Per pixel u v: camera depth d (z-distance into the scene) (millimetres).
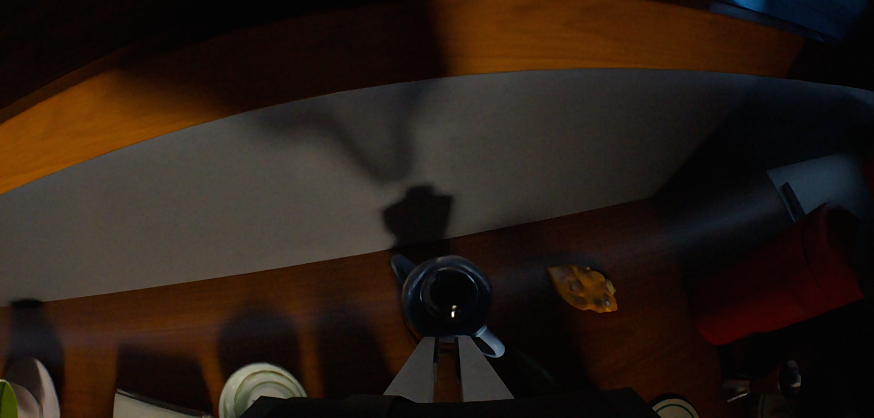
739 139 321
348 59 137
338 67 139
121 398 259
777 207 412
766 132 319
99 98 110
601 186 350
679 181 390
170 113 133
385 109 198
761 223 397
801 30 155
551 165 291
